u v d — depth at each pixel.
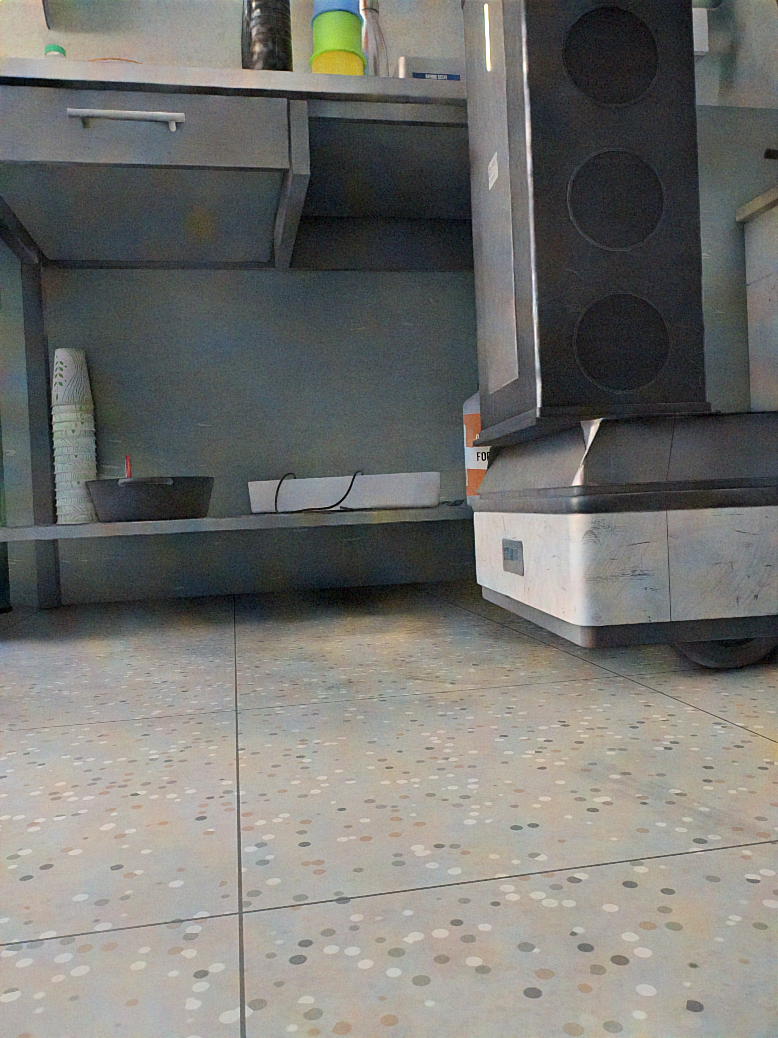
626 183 0.913
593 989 0.318
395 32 1.924
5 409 1.771
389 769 0.590
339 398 1.905
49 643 1.252
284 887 0.414
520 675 0.881
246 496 1.867
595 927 0.363
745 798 0.505
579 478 0.824
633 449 0.842
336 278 1.902
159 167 1.273
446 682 0.863
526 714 0.723
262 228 1.595
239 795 0.550
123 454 1.817
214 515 1.854
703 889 0.393
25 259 1.684
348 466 1.910
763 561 0.833
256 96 1.297
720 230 2.083
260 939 0.365
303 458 1.891
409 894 0.401
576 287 0.908
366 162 1.566
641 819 0.480
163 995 0.326
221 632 1.286
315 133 1.434
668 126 0.918
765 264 1.994
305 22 1.885
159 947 0.362
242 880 0.424
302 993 0.323
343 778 0.575
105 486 1.419
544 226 0.904
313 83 1.288
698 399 0.925
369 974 0.334
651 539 0.820
